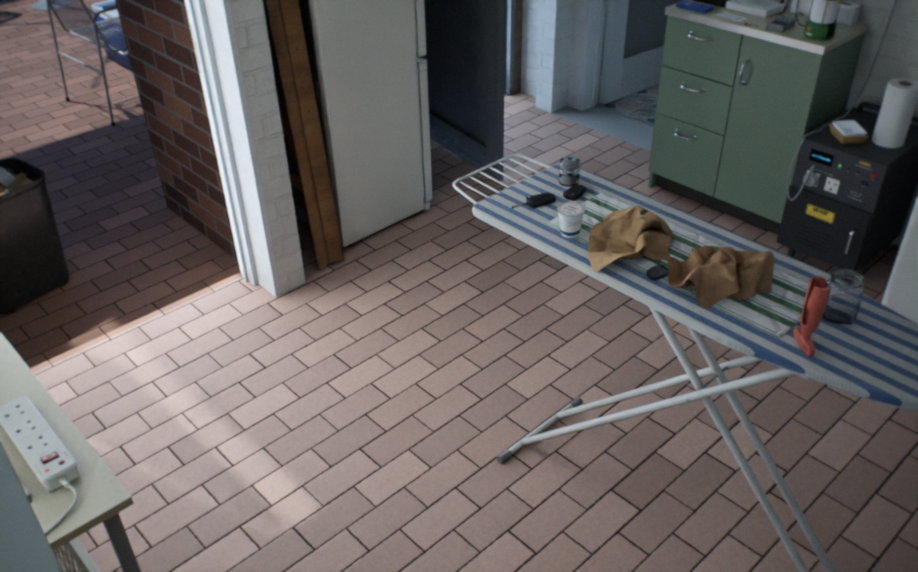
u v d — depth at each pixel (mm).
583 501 2511
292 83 3089
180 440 2757
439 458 2665
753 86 3422
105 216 3966
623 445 2693
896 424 2741
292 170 3656
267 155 3083
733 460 2630
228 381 2989
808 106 3283
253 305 3359
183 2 2990
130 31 3455
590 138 4532
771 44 3291
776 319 1792
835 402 2831
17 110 5025
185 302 3386
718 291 1841
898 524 2416
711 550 2359
